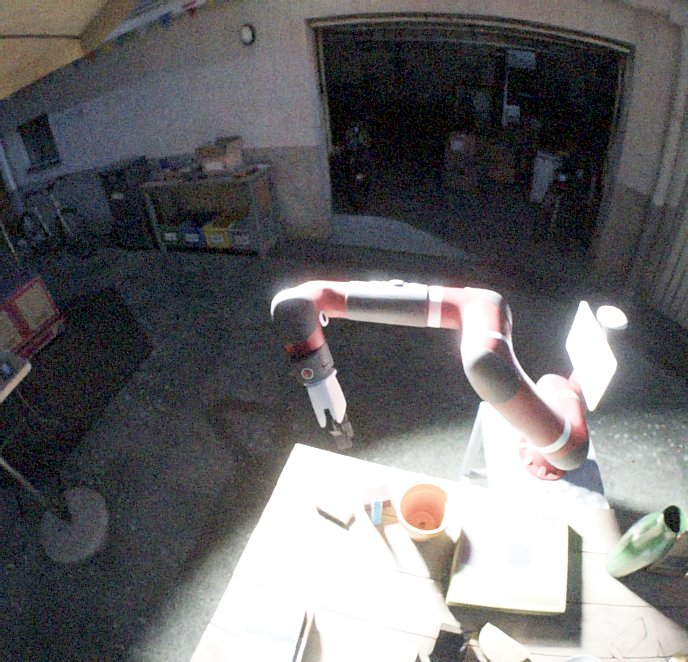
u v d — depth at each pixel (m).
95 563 1.604
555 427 0.772
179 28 2.569
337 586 0.890
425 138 6.831
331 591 0.881
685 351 2.308
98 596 1.476
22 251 4.909
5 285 2.655
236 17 2.419
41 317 2.802
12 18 0.642
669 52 1.422
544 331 2.596
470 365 0.726
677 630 0.609
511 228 3.789
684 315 2.424
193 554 1.663
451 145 4.709
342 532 1.000
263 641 0.724
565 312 2.733
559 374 2.291
